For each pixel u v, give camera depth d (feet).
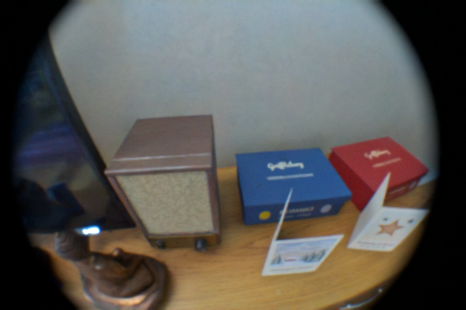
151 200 0.956
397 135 2.444
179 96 1.653
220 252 1.253
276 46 1.515
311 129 2.121
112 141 1.814
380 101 2.025
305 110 1.950
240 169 1.501
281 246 0.857
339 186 1.319
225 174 1.837
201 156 0.865
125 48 1.345
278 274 1.120
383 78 1.839
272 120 1.963
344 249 1.209
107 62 1.380
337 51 1.603
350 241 1.216
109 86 1.495
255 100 1.792
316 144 2.279
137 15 1.226
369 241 1.121
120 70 1.436
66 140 0.746
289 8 1.344
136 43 1.339
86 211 1.038
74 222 1.086
